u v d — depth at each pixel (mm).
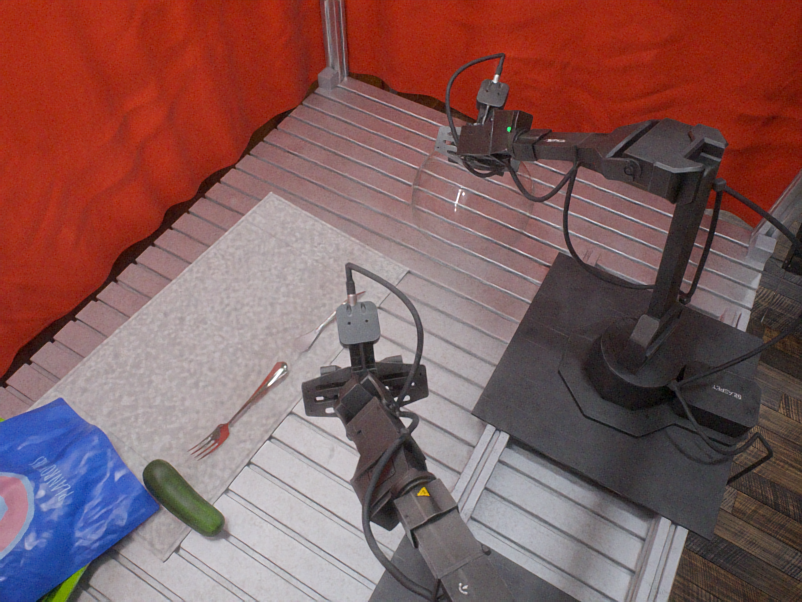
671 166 628
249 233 1186
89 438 889
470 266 1154
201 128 1188
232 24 1144
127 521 844
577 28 1129
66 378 1000
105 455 884
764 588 1658
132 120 1041
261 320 1072
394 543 866
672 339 921
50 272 1004
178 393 989
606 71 1154
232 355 1031
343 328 653
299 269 1138
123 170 1051
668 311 819
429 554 459
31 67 837
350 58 1461
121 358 1023
